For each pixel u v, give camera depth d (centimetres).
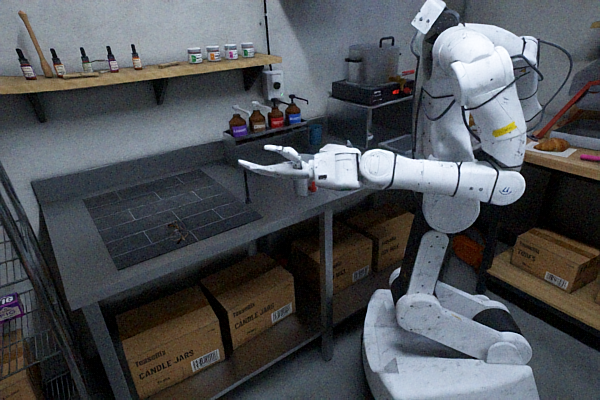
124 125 155.7
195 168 174.3
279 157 183.1
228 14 163.7
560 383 176.8
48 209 143.8
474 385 132.7
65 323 160.0
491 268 217.3
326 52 198.7
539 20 216.9
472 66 81.5
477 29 119.2
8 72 131.3
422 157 124.5
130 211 139.5
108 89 148.1
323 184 93.9
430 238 124.5
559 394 172.5
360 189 149.1
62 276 108.0
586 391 174.5
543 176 237.8
